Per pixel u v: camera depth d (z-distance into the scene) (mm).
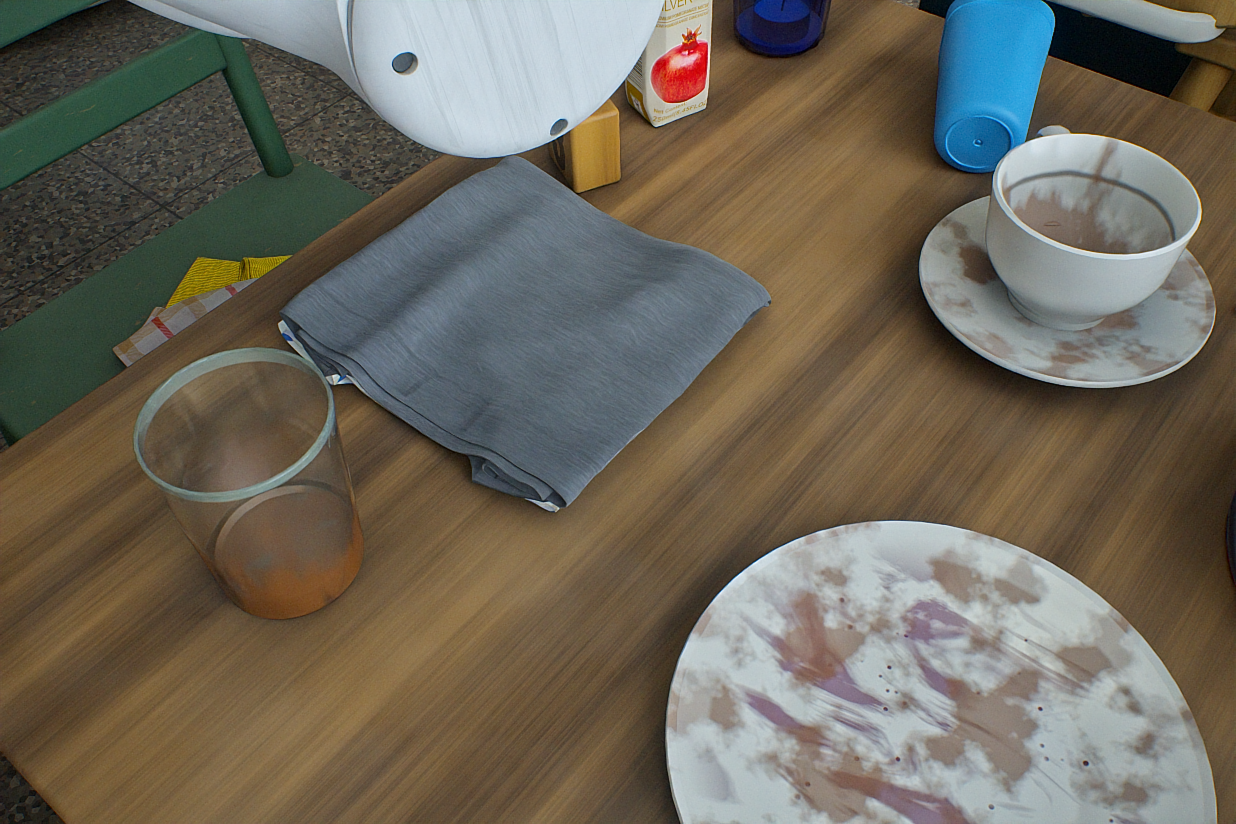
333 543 508
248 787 434
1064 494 516
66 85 2106
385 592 490
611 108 636
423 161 1928
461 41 287
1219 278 607
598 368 549
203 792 433
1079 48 1468
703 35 672
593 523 511
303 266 630
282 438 549
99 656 473
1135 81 1454
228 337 595
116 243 1806
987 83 641
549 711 452
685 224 646
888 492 519
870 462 530
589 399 537
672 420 550
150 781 437
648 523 511
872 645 459
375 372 558
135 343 986
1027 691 444
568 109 323
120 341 1014
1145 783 413
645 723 448
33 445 550
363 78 288
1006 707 440
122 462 541
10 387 980
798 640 458
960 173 671
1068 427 541
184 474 536
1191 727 421
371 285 586
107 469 539
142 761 442
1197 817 400
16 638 480
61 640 478
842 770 425
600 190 668
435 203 610
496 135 313
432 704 455
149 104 1044
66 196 1888
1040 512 509
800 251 629
